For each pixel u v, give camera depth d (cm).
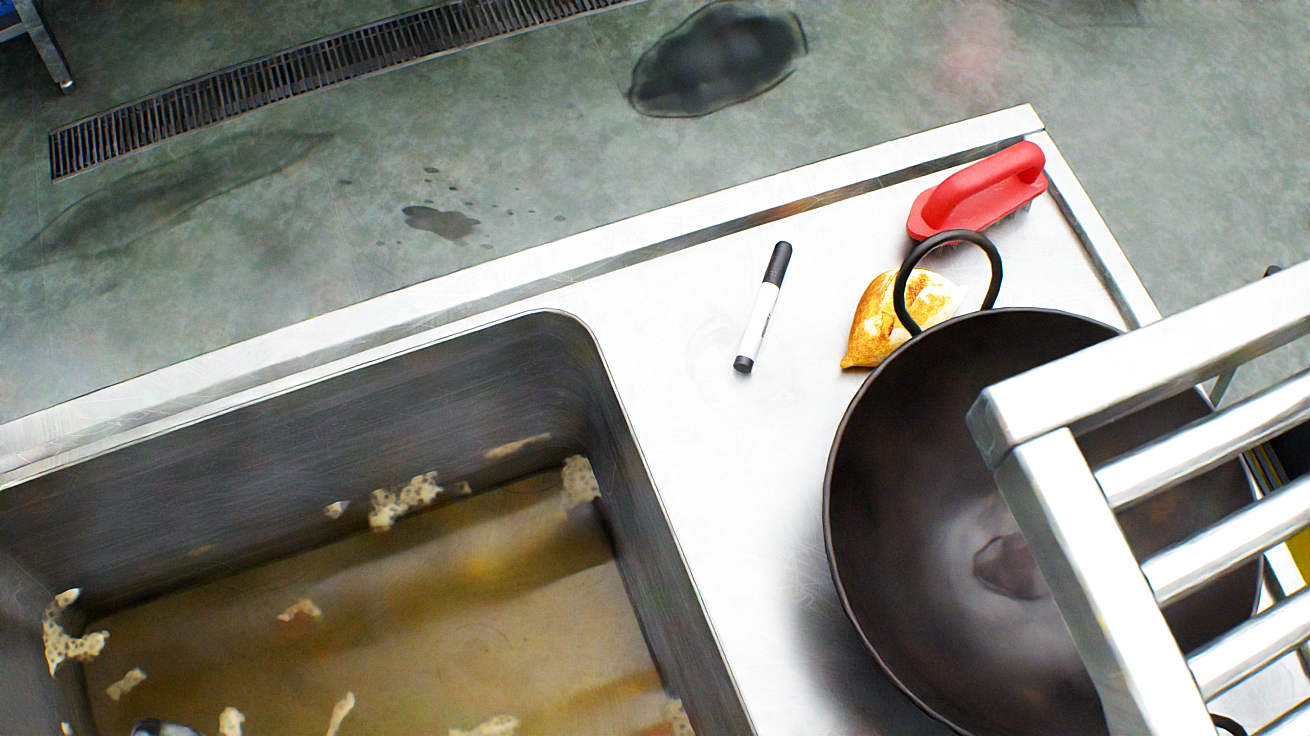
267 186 212.6
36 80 224.9
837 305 104.7
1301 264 44.2
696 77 227.0
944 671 85.2
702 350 102.2
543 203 212.1
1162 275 209.6
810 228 108.5
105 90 223.4
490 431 120.7
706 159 217.7
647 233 106.0
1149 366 41.7
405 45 229.3
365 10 233.7
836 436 86.0
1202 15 243.3
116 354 195.5
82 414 96.0
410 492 120.6
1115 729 38.0
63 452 95.7
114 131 218.5
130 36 230.4
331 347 99.9
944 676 84.6
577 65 227.6
